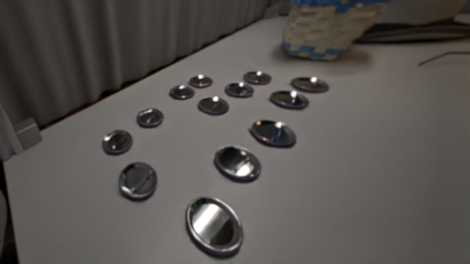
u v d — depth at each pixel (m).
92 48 0.412
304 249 0.160
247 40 0.626
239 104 0.342
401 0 0.417
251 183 0.215
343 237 0.162
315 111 0.295
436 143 0.218
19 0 0.287
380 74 0.347
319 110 0.295
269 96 0.347
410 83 0.313
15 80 0.334
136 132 0.325
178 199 0.214
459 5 0.397
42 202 0.240
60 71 0.376
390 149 0.222
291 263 0.154
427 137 0.227
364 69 0.370
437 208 0.168
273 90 0.361
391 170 0.202
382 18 0.445
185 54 0.599
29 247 0.197
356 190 0.191
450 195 0.174
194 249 0.172
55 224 0.213
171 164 0.256
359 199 0.184
